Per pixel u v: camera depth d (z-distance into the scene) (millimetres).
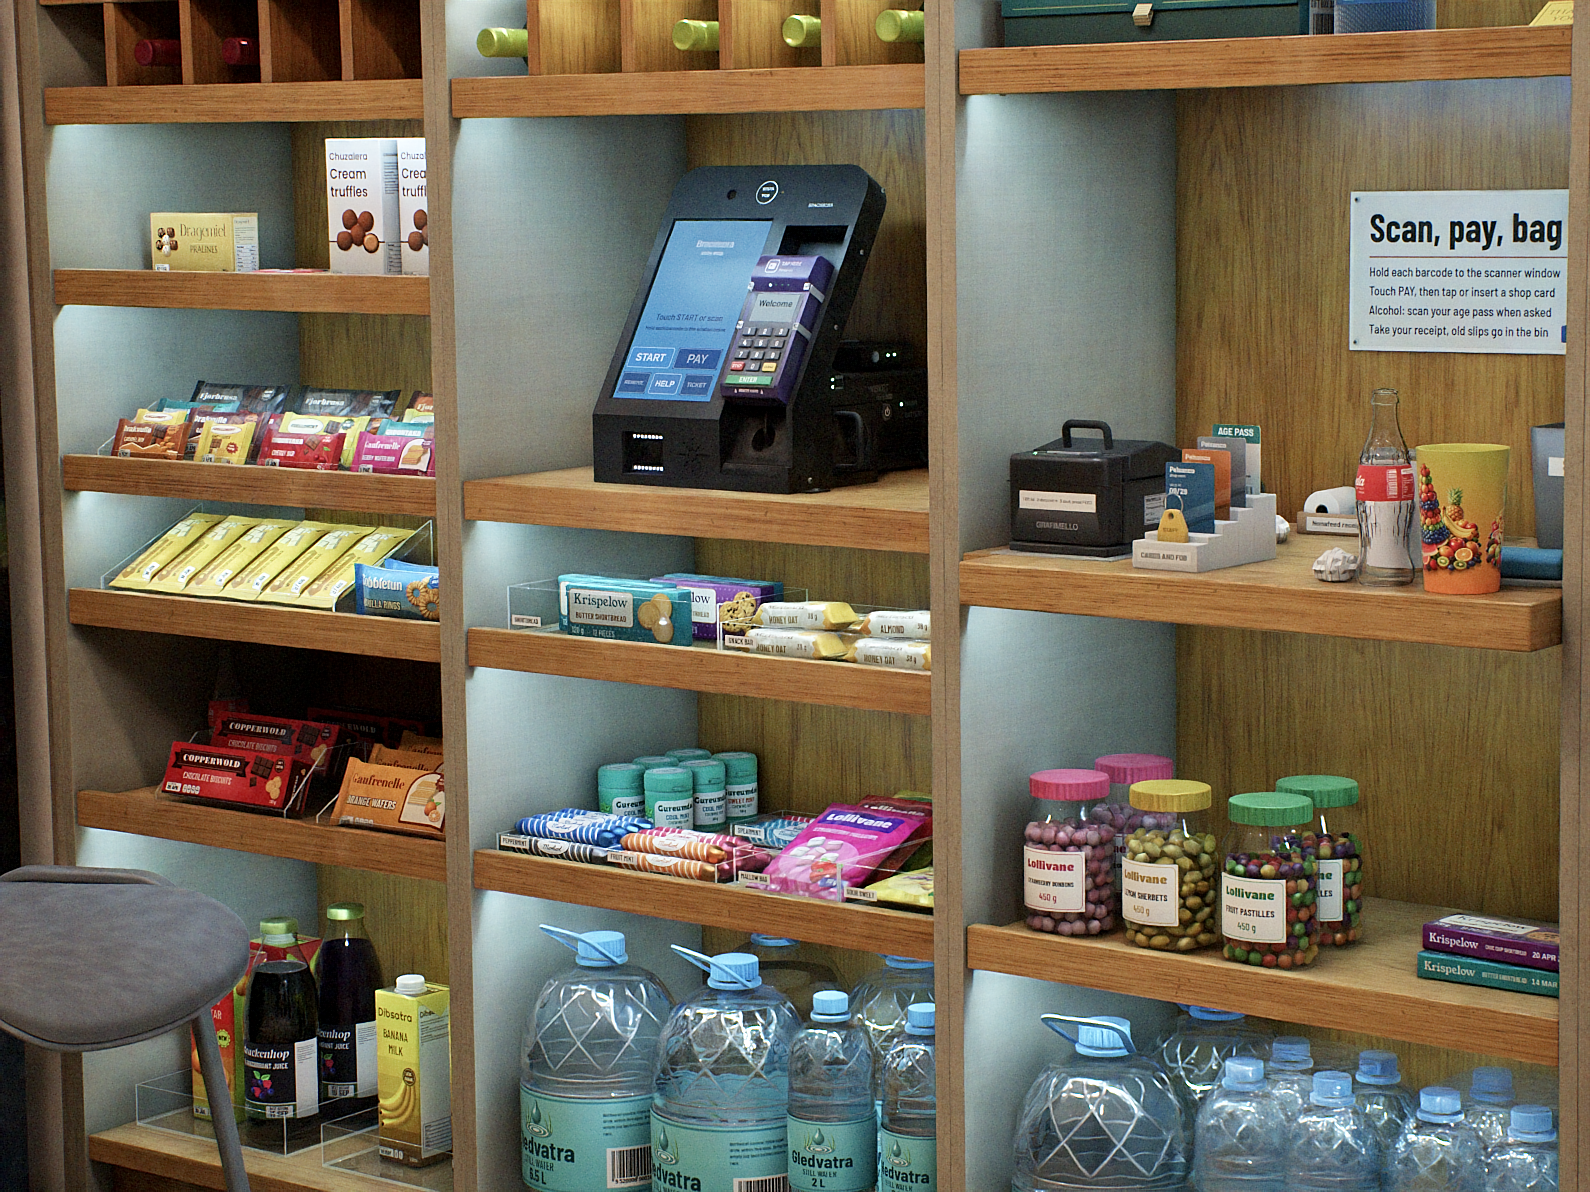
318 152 4471
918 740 3977
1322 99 3568
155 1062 4424
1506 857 3533
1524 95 3432
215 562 4200
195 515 4353
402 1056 4153
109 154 4269
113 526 4310
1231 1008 3287
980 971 3497
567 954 4022
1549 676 3481
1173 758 3758
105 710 4320
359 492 3933
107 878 3944
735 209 3797
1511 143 3445
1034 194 3481
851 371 3835
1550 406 3449
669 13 3654
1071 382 3556
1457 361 3506
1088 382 3580
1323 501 3527
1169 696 3744
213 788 4187
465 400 3828
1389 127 3525
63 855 4312
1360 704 3616
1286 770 3680
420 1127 4151
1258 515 3305
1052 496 3374
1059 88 3294
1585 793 3034
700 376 3718
